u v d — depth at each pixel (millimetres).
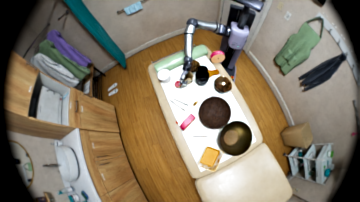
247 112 789
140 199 987
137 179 1295
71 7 390
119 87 1824
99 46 1416
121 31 1419
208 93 877
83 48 1221
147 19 1448
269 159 584
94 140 898
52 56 564
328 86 392
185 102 876
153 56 1940
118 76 1913
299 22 454
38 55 293
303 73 736
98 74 1949
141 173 1324
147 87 1740
